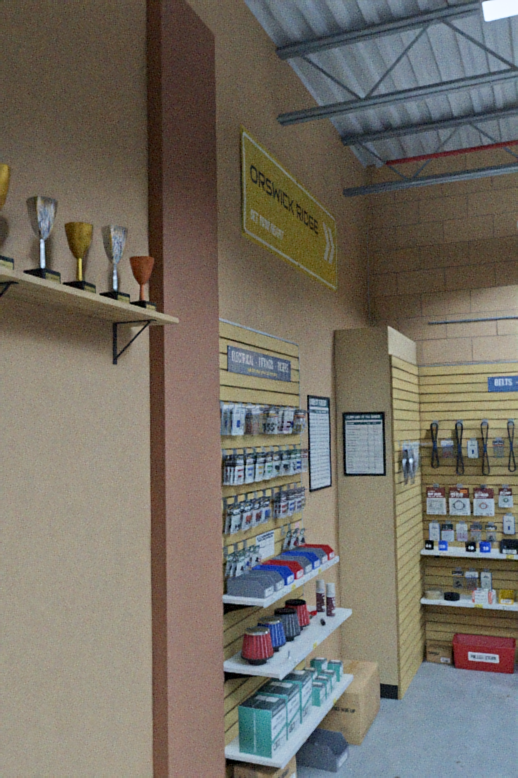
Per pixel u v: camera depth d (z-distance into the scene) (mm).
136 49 2792
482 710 4731
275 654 3372
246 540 3559
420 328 6092
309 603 4492
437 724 4518
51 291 1997
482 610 5783
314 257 4817
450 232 6029
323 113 4192
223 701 3142
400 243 6190
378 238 6267
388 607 4994
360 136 5576
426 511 6001
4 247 2070
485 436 5831
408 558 5368
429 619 5942
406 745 4225
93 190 2491
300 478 4360
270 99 4165
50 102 2289
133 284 2710
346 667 4720
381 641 5003
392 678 4963
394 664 4961
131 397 2669
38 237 2042
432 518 5967
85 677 2350
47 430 2218
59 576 2246
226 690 3291
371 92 4066
